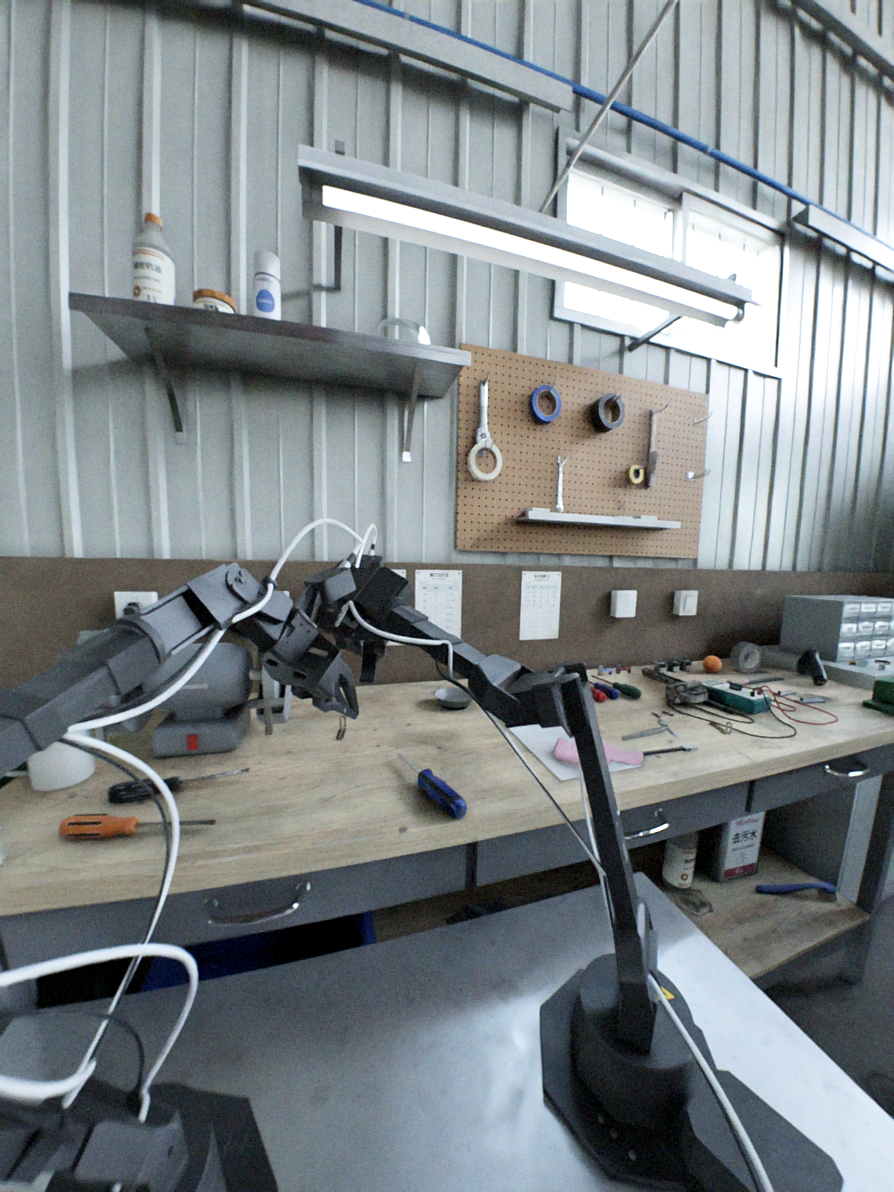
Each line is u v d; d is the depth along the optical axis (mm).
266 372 1100
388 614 499
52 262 928
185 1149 279
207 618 340
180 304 1035
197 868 467
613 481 1467
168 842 326
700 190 1441
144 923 507
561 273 970
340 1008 483
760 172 1469
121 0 899
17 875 422
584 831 706
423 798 617
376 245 1160
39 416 972
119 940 499
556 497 1406
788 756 771
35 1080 378
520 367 1310
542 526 1403
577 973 525
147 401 1030
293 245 1096
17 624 901
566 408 1376
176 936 521
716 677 1311
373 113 1109
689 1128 335
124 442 1036
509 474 1344
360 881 591
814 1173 292
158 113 958
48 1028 429
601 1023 398
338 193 750
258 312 943
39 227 919
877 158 1733
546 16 1215
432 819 566
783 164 1571
